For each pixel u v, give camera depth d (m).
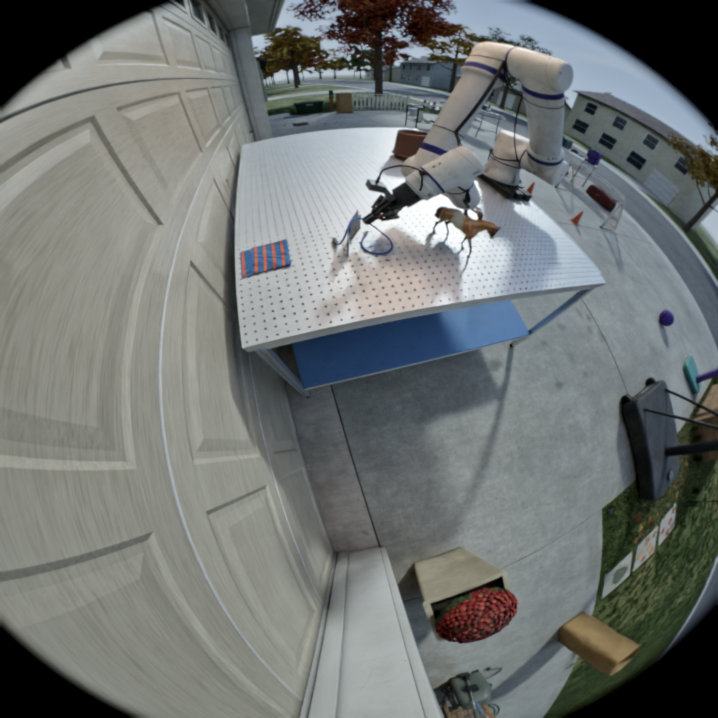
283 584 0.416
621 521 0.902
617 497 1.003
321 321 0.591
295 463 1.014
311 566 0.657
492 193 0.828
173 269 0.424
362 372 1.142
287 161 0.947
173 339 0.398
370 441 1.252
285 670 0.166
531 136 0.435
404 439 1.251
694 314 1.615
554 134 0.352
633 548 0.774
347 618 0.466
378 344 1.188
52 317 0.143
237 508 0.432
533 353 1.401
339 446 1.246
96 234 0.198
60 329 0.155
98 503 0.145
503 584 0.597
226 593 0.238
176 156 0.386
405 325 1.221
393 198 0.548
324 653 0.285
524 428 1.242
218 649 0.125
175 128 0.335
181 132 0.375
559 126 0.304
